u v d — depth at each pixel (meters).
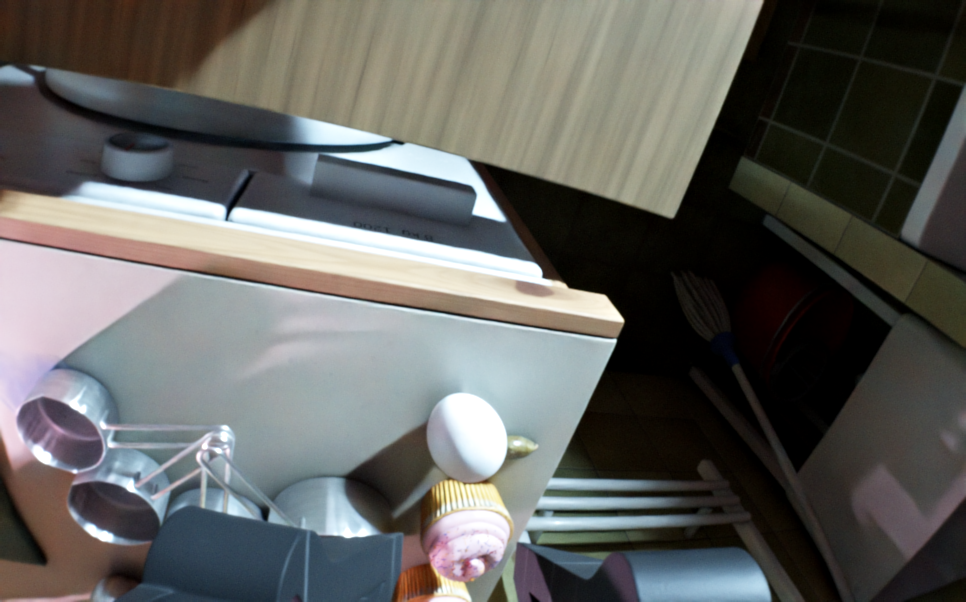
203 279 0.254
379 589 0.111
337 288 0.272
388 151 0.566
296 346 0.283
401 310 0.286
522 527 0.397
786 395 1.392
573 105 0.324
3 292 0.230
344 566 0.085
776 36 1.160
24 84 0.450
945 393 0.824
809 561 1.034
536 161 0.337
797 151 1.122
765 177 1.210
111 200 0.292
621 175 0.353
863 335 1.570
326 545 0.095
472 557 0.317
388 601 0.117
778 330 1.300
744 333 1.467
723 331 1.286
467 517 0.324
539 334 0.312
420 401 0.318
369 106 0.300
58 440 0.267
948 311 0.742
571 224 1.301
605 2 0.296
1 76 0.456
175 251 0.244
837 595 0.954
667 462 1.233
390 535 0.124
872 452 0.956
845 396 1.599
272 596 0.059
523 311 0.302
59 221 0.225
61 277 0.235
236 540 0.064
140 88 0.406
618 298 1.435
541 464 0.366
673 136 0.347
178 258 0.246
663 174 0.359
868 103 0.939
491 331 0.304
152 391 0.278
